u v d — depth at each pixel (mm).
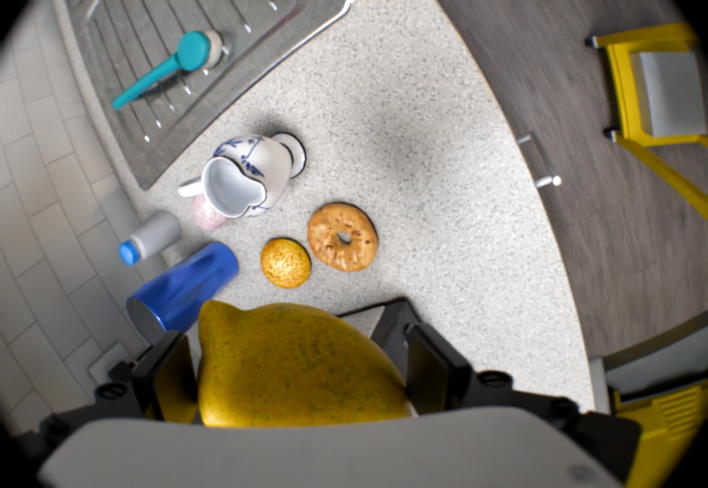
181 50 384
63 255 454
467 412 64
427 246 421
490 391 82
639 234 1071
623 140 825
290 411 98
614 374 1348
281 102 406
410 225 417
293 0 347
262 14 366
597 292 1238
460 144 356
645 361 1250
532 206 354
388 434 57
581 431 66
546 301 392
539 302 396
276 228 490
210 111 443
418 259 432
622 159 999
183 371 108
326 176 428
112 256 537
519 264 387
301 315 121
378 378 117
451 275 425
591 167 1064
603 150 1020
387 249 442
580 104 991
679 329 1112
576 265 1234
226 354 108
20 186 402
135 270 569
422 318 468
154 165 528
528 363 438
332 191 434
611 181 1050
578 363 409
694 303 1036
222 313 118
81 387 403
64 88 506
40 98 454
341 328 124
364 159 402
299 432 58
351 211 417
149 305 391
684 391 1004
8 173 382
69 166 499
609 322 1263
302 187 447
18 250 379
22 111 415
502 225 376
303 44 363
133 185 575
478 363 468
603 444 58
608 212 1099
